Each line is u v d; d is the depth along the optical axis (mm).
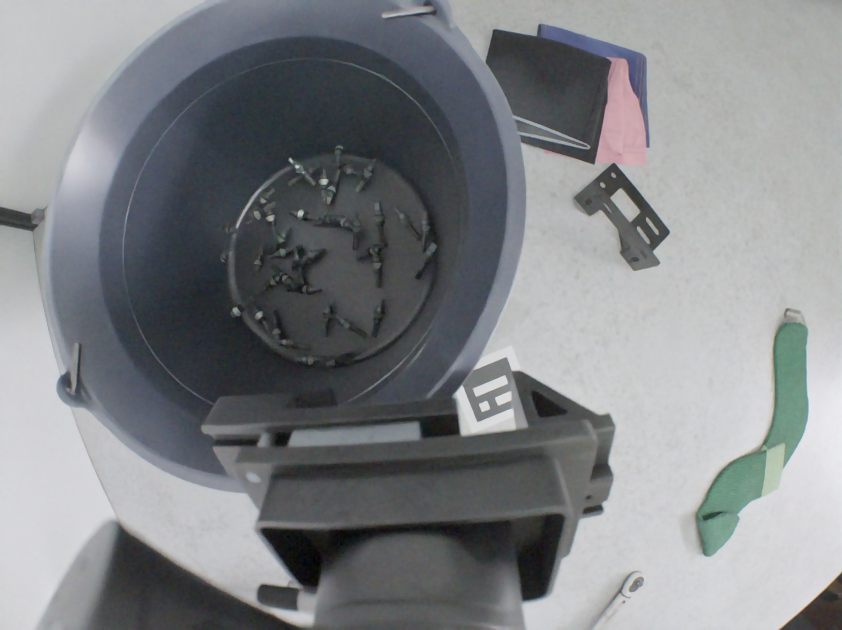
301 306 414
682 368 409
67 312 200
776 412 401
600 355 411
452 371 187
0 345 326
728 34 399
